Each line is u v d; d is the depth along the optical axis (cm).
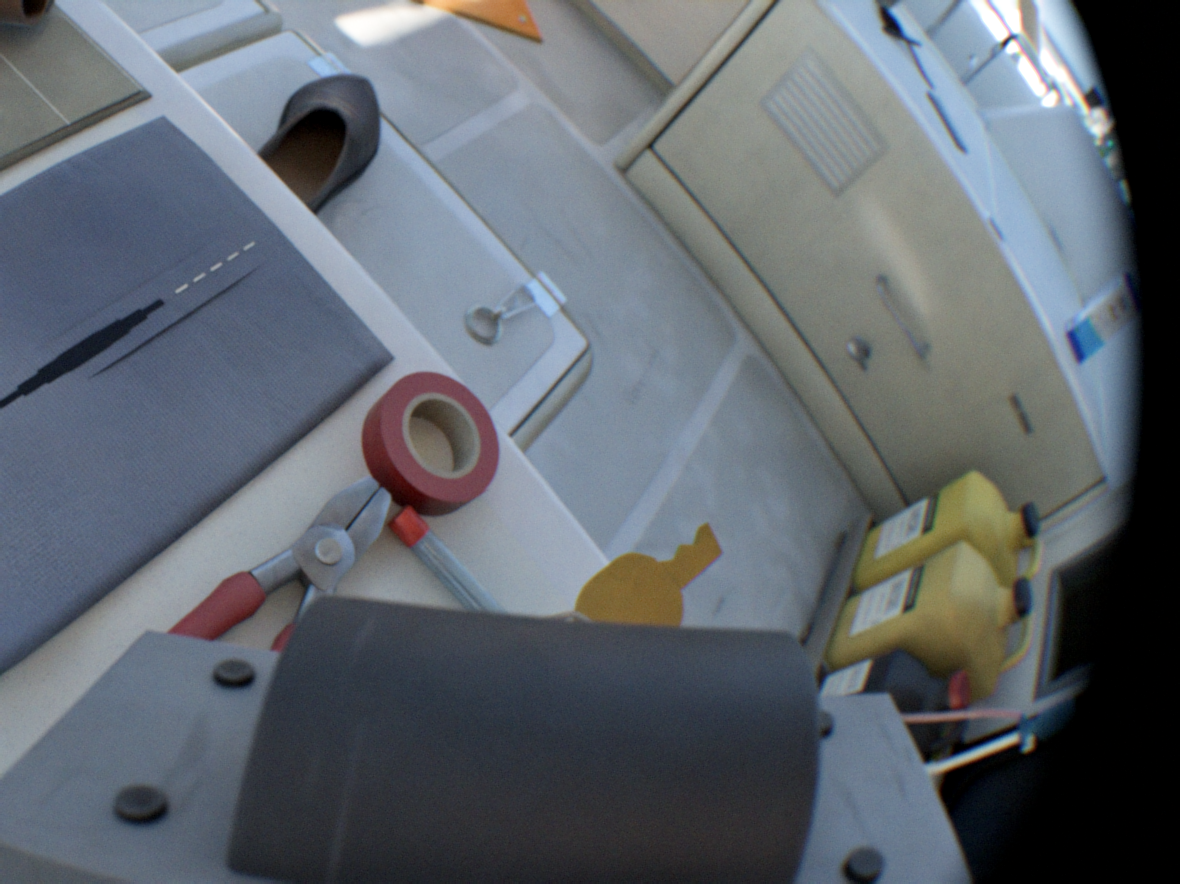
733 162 154.1
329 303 42.5
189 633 32.3
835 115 129.7
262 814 8.6
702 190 163.2
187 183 43.4
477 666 9.0
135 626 33.3
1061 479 107.0
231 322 40.6
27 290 38.6
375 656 9.4
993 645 90.5
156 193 42.6
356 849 8.2
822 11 121.8
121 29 48.4
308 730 8.9
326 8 174.0
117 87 45.5
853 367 148.8
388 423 38.3
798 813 6.5
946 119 123.2
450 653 9.3
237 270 41.8
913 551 118.7
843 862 6.6
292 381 39.9
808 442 158.6
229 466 37.2
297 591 35.7
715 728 7.5
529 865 7.5
